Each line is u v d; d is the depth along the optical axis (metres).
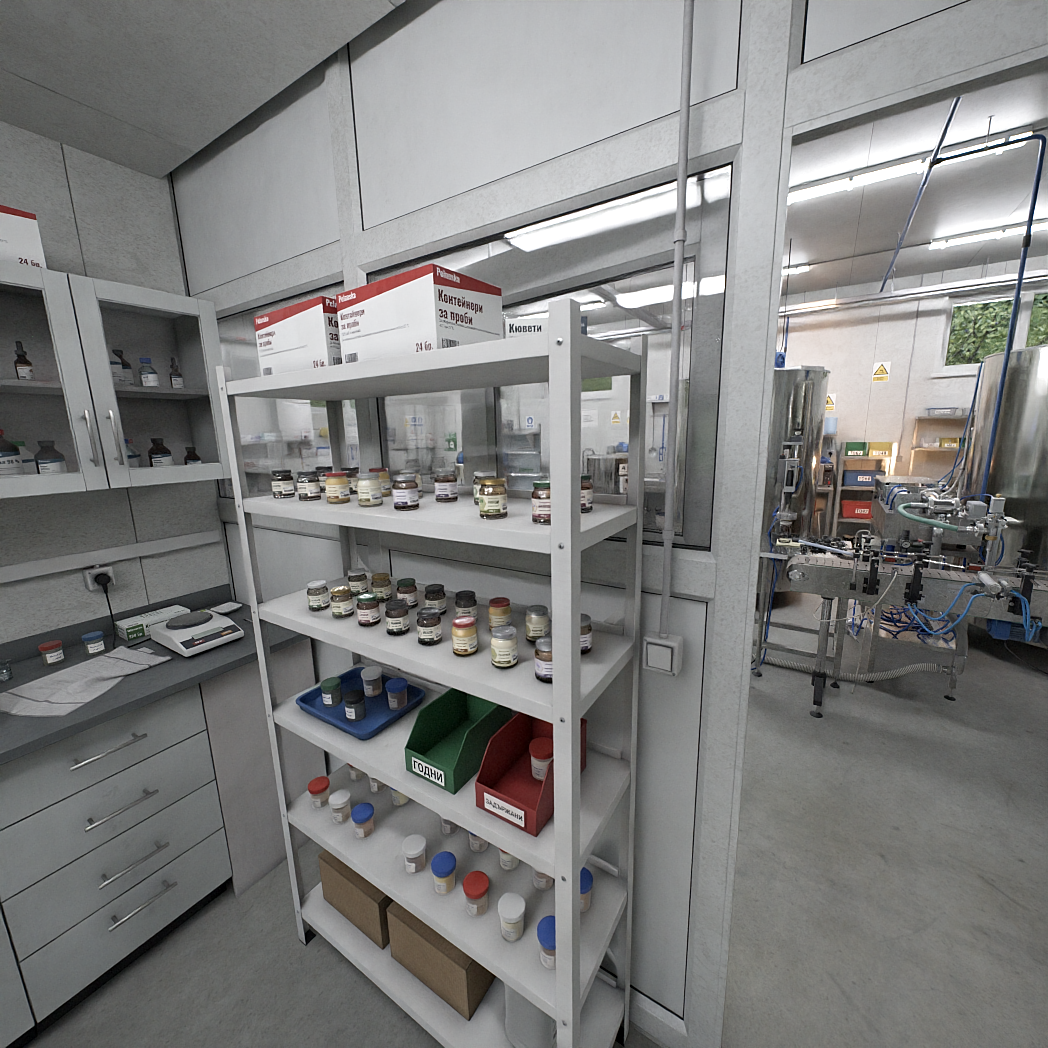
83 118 1.440
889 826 1.908
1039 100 2.360
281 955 1.487
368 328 0.965
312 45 1.192
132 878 1.398
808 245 4.197
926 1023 1.280
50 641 1.562
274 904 1.650
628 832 1.158
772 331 0.830
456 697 1.238
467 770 1.058
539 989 0.954
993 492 3.174
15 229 1.317
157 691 1.367
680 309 0.861
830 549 2.586
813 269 4.851
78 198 1.604
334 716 1.317
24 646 1.577
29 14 1.086
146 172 1.738
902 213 3.600
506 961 1.006
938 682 2.951
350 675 1.515
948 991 1.351
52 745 1.222
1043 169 3.014
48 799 1.224
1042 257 4.613
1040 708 2.661
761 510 0.891
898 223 3.779
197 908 1.628
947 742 2.398
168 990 1.400
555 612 0.751
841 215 3.609
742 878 1.703
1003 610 2.212
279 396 1.254
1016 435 3.017
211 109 1.414
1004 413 3.091
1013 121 2.522
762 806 2.023
